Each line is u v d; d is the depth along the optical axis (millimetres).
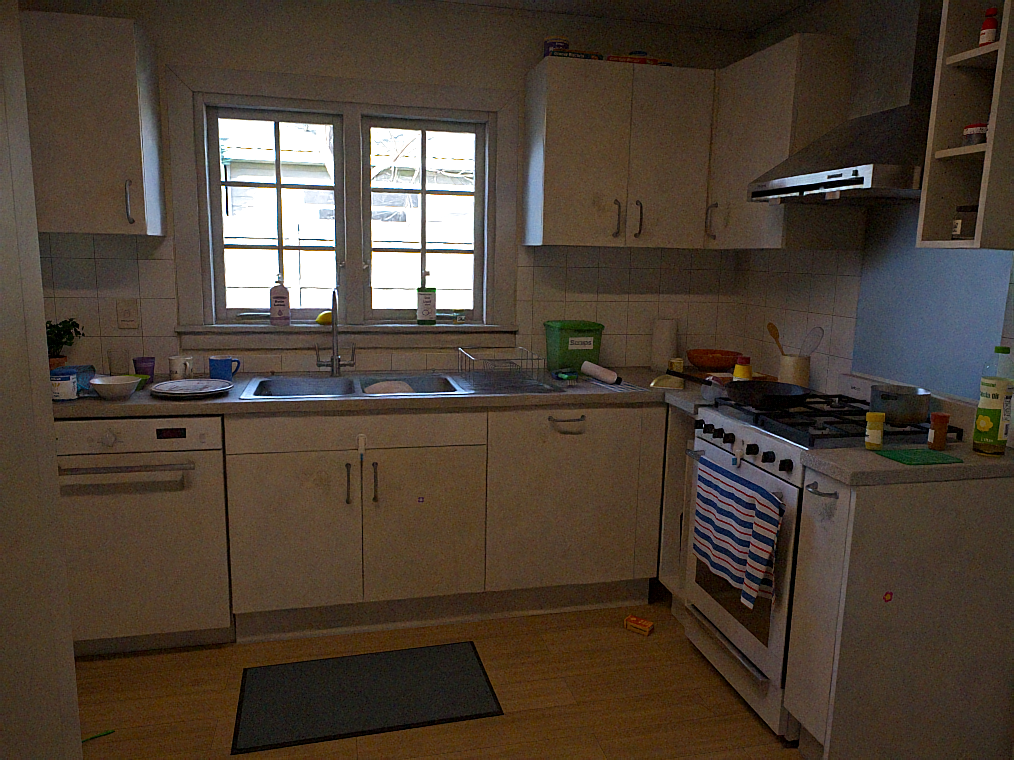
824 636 1914
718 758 2098
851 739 1916
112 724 2189
